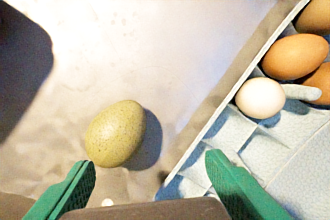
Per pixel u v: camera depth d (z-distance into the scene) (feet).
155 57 0.704
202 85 0.740
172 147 0.790
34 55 0.674
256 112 0.593
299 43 0.553
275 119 0.780
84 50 0.681
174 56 0.708
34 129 0.733
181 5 0.671
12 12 0.646
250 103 0.591
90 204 0.823
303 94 0.571
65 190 0.308
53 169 0.775
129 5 0.659
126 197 0.828
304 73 0.576
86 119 0.738
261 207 0.249
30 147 0.747
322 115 0.683
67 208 0.289
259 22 0.703
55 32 0.662
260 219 0.236
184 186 0.818
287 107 0.747
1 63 0.675
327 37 0.653
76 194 0.319
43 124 0.731
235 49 0.718
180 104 0.751
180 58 0.711
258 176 0.727
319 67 0.628
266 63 0.626
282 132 0.748
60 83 0.701
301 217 0.884
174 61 0.712
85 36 0.671
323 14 0.569
